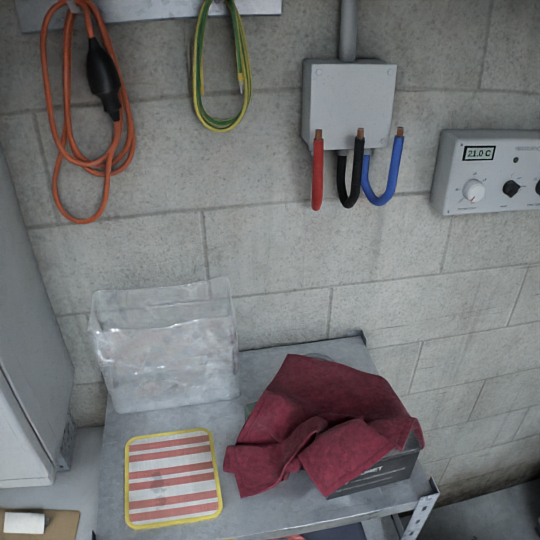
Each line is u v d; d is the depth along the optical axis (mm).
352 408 866
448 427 1373
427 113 776
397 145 681
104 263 832
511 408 1394
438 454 1462
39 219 758
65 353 909
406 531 773
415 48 705
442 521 1684
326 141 708
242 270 896
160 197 780
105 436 814
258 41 662
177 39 640
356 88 667
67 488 934
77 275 835
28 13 571
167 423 843
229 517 692
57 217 763
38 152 693
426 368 1177
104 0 583
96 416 1061
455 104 774
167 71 664
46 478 717
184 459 775
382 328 1058
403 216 892
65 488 934
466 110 784
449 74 740
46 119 667
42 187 727
